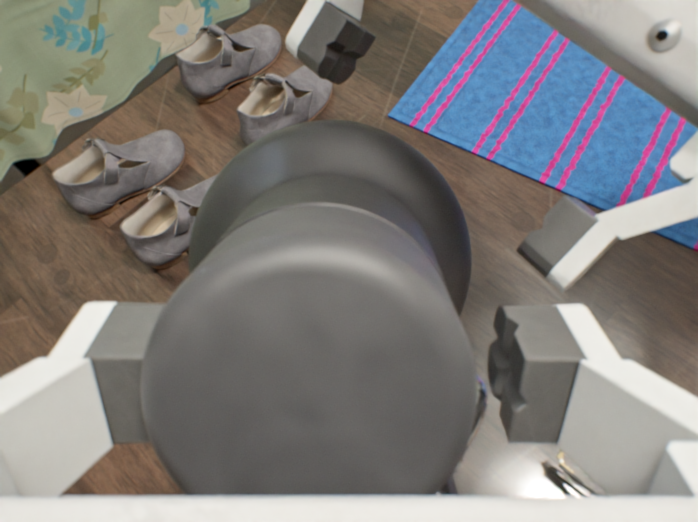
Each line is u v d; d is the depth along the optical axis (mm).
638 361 494
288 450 80
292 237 75
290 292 74
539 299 530
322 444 80
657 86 138
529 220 571
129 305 97
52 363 83
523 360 88
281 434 79
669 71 112
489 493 457
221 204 137
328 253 74
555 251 132
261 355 76
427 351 76
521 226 568
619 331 508
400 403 78
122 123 692
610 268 537
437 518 53
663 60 112
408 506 54
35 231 628
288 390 78
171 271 586
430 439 79
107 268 595
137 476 492
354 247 75
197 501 55
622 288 527
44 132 667
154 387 78
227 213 135
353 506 54
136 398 89
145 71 722
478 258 557
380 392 78
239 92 696
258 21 754
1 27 581
